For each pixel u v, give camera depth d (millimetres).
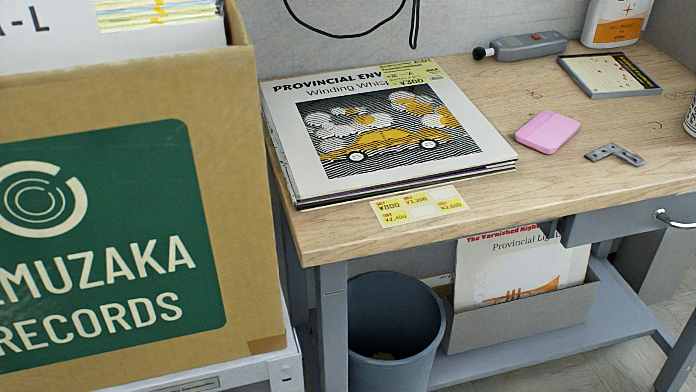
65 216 451
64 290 495
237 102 432
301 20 1034
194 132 438
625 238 1589
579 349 1335
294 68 1086
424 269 1529
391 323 1248
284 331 604
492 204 799
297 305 1362
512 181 838
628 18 1126
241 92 428
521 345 1339
